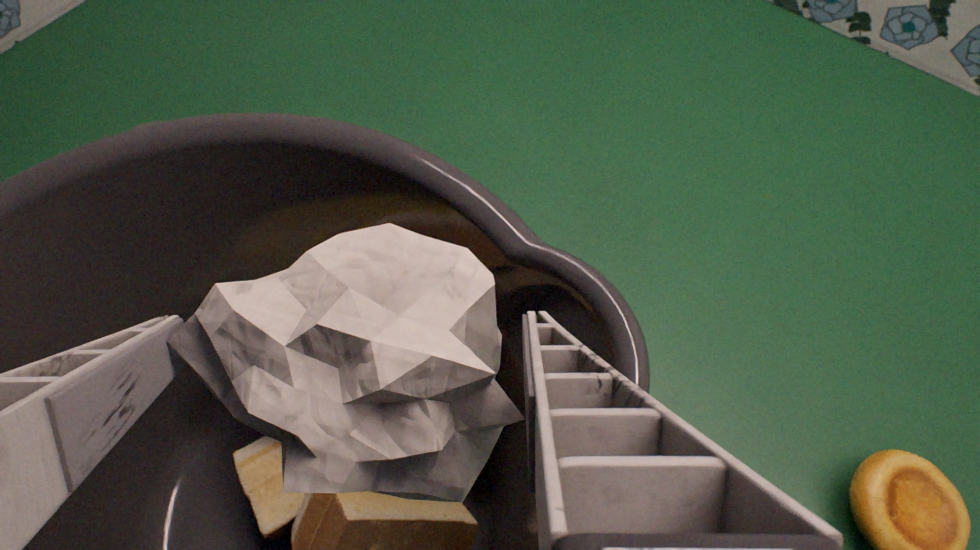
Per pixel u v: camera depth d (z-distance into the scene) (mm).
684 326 517
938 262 541
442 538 373
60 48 686
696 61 659
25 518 95
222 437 475
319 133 310
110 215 329
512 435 355
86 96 652
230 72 664
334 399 115
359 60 669
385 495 373
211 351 130
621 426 88
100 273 347
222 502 454
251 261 389
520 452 343
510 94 642
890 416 479
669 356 505
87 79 663
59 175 303
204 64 670
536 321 138
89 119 637
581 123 622
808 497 453
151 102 646
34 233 311
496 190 586
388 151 304
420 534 364
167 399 433
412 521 358
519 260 280
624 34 680
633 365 249
